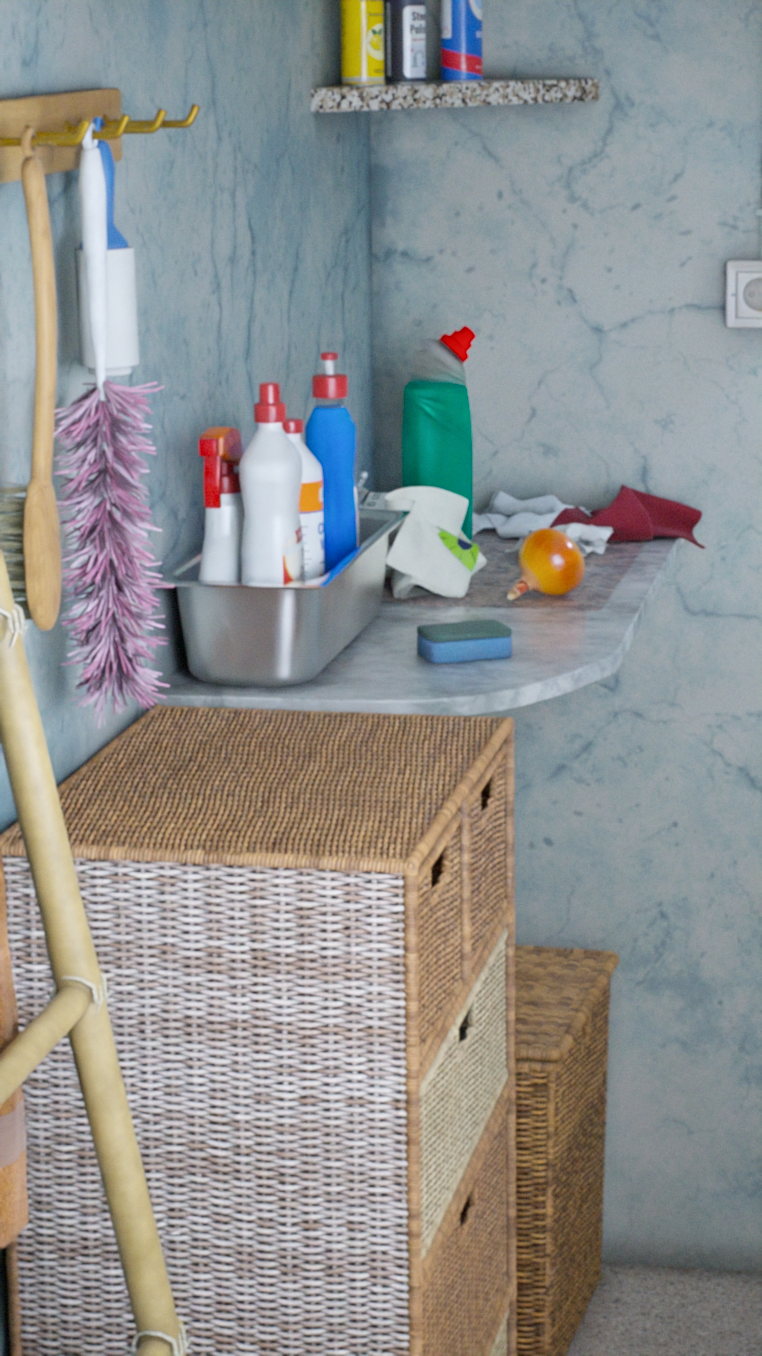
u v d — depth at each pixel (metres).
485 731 2.801
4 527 2.384
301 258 3.510
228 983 2.425
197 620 2.926
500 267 3.874
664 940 4.026
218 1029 2.437
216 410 3.148
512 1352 2.974
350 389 3.799
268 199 3.343
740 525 3.884
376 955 2.392
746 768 3.952
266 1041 2.428
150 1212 2.273
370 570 3.162
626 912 4.028
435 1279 2.547
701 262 3.821
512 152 3.838
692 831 3.985
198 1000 2.437
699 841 3.986
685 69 3.772
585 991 3.856
